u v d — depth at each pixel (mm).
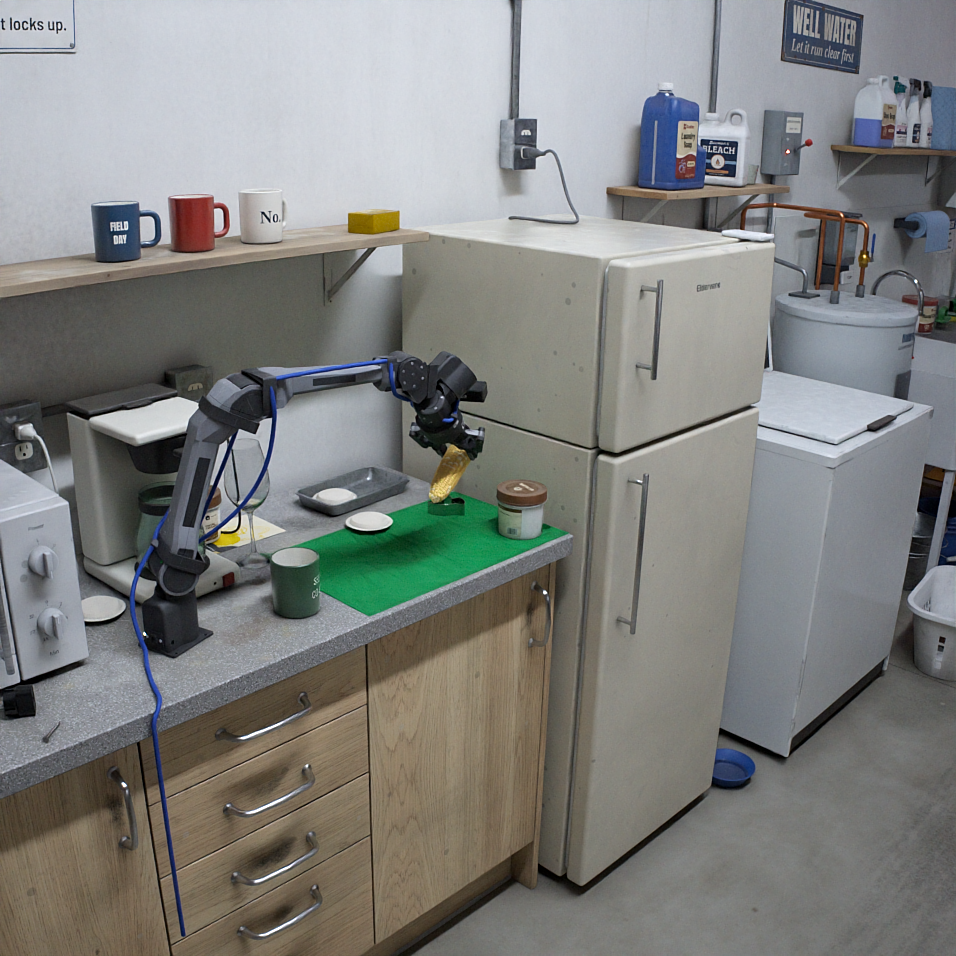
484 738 2110
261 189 1961
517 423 2154
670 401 2076
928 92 3979
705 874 2456
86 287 1856
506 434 2183
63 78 1715
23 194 1724
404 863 2032
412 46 2236
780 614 2768
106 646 1626
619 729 2275
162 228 1934
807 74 3461
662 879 2442
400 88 2245
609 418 1982
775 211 3522
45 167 1738
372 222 2057
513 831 2283
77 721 1424
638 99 2838
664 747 2455
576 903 2367
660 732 2419
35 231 1758
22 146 1698
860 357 3244
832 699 2998
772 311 3668
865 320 3200
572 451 2067
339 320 2300
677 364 2060
